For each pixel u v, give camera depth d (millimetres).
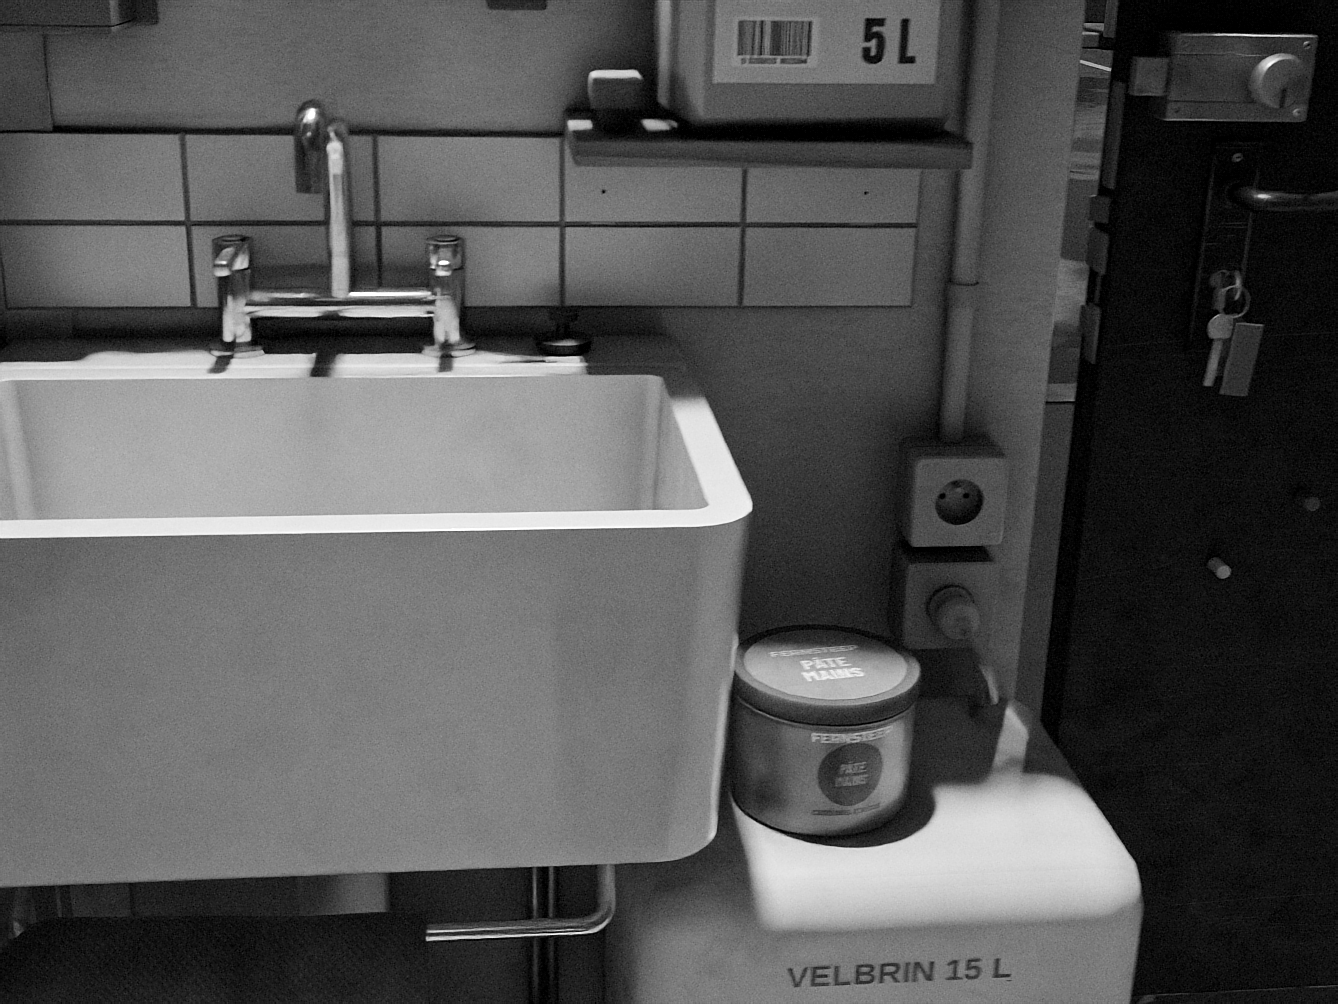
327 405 1162
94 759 915
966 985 1131
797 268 1281
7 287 1222
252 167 1212
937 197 1281
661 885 1107
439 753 937
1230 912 1557
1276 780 1513
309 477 1175
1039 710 2572
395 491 1185
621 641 921
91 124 1196
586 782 955
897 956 1117
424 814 951
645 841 975
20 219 1207
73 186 1202
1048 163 1281
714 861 1119
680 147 1083
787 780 1136
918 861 1129
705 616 923
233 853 948
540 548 894
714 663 940
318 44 1194
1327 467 1411
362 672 912
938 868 1125
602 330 1288
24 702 897
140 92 1192
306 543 879
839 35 1081
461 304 1211
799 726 1119
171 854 944
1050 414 4074
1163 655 1456
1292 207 1262
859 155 1097
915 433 1345
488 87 1217
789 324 1303
